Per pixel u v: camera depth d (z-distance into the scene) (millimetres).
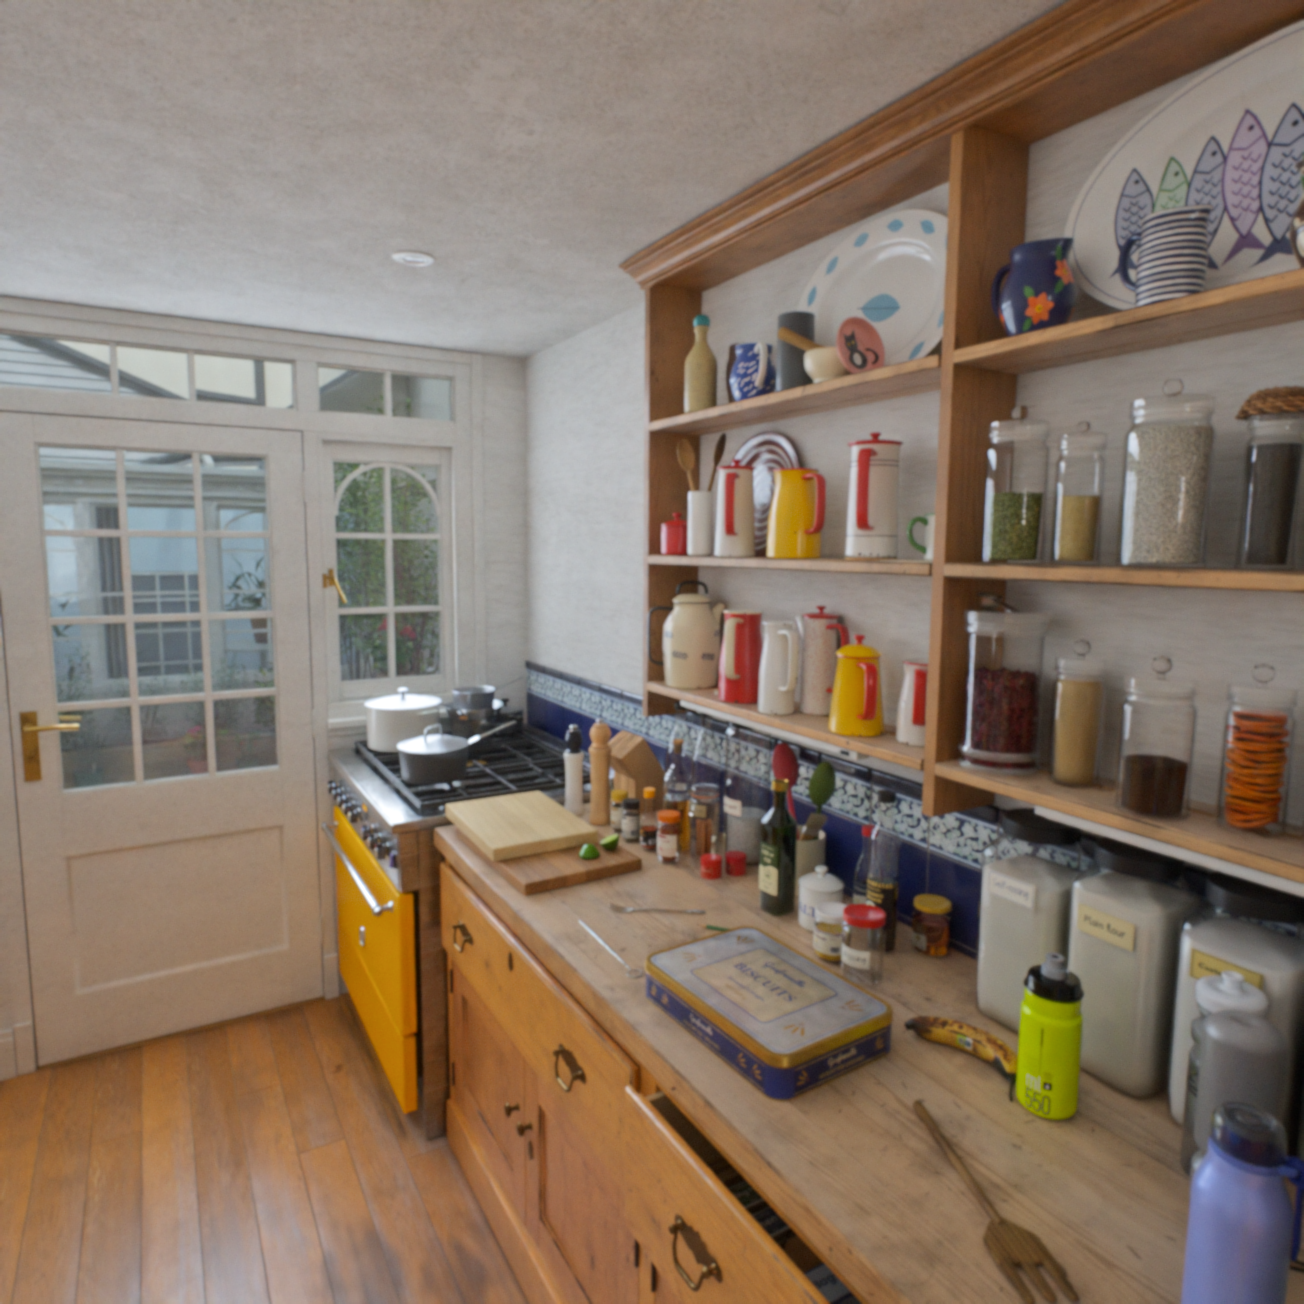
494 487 3179
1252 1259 712
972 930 1537
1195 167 1151
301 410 2821
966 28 1136
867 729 1580
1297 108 1049
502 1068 1970
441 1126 2339
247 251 2024
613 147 1482
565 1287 1681
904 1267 879
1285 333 1079
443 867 2183
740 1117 1108
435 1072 2313
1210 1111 882
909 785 1639
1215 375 1152
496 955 1856
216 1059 2690
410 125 1409
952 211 1318
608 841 1977
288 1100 2494
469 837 2062
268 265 2125
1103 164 1235
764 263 1950
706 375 1965
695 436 2208
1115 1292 851
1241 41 1085
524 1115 1833
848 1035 1190
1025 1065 1117
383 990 2426
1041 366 1342
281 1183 2171
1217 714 1171
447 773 2440
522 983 1727
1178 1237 920
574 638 2942
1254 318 1057
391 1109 2458
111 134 1446
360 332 2797
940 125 1309
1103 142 1267
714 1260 1094
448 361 3037
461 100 1328
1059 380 1347
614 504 2642
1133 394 1248
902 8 1094
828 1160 1032
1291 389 998
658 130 1420
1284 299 973
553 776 2580
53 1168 2218
